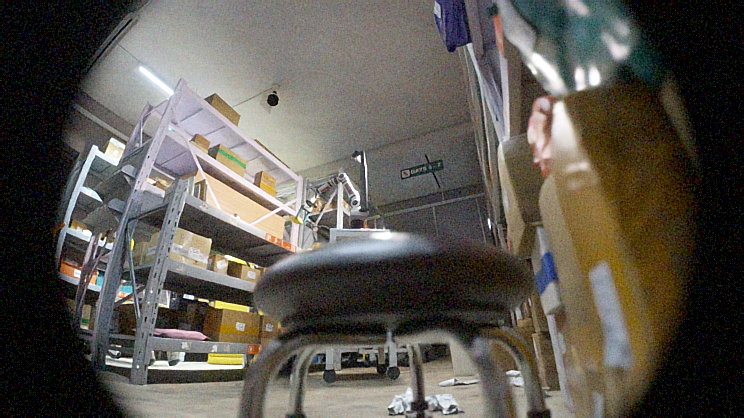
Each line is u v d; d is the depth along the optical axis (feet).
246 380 0.745
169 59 8.822
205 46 8.591
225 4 7.454
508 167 1.759
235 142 8.818
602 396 0.755
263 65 9.483
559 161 0.701
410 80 10.385
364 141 13.379
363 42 8.948
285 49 9.003
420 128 12.729
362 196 6.755
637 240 0.422
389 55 9.420
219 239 6.429
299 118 11.883
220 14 7.705
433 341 0.859
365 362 8.480
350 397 3.162
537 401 1.017
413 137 13.198
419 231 17.465
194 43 8.438
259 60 9.291
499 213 7.001
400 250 0.724
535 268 1.948
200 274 4.447
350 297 0.737
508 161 1.774
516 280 0.805
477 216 16.410
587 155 0.513
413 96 11.075
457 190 17.569
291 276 0.779
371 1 7.755
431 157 14.702
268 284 0.841
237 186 8.454
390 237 0.796
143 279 4.833
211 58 9.020
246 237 6.369
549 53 0.728
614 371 0.523
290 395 1.272
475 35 3.016
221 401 2.723
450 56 9.497
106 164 9.244
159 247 3.896
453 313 0.815
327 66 9.705
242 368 8.177
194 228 5.822
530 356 1.094
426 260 0.709
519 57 1.701
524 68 1.975
